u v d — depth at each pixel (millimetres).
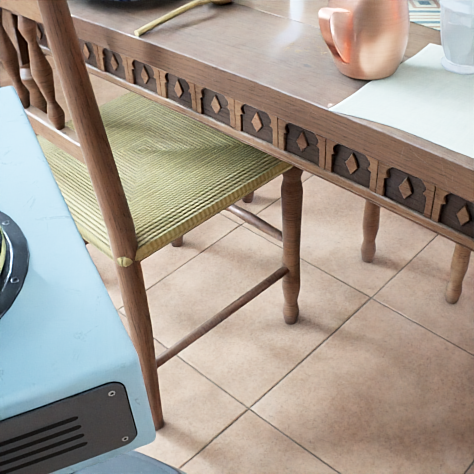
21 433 331
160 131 1257
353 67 727
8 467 342
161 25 894
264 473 1187
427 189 722
